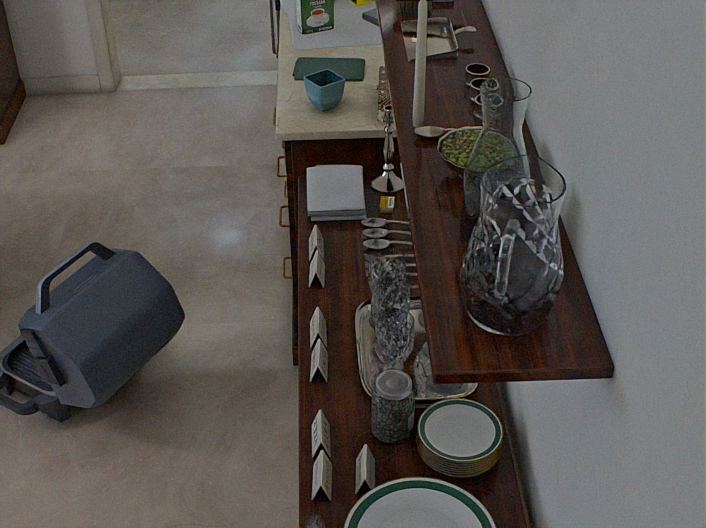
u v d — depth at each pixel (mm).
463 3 2155
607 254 1278
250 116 4509
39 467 2907
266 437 2987
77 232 3832
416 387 2017
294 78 2868
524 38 1738
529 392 1804
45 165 4223
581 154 1388
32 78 4678
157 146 4321
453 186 1589
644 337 1139
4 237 3818
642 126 1118
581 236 1405
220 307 3463
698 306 968
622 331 1224
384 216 2492
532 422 1785
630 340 1192
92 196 4026
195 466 2903
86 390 2798
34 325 2761
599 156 1298
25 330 2769
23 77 4677
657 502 1106
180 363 3246
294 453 2935
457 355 1282
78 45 4577
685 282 1001
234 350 3290
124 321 2870
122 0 5607
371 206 2528
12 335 3369
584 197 1381
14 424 3044
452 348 1293
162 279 3005
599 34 1273
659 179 1068
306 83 2688
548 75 1568
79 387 2811
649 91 1088
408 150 1677
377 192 2577
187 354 3279
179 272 3621
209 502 2798
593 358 1272
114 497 2816
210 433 3003
